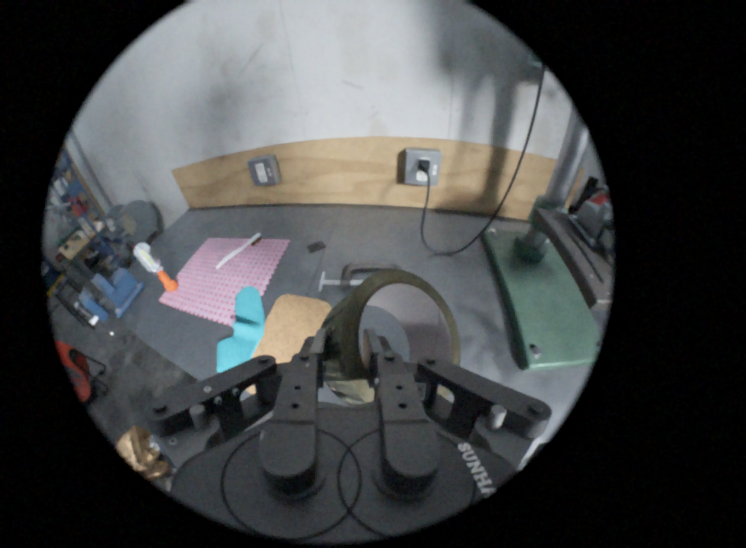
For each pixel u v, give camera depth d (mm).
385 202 697
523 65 267
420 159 505
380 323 390
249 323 414
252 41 410
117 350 1292
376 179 647
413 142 527
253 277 530
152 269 469
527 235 393
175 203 1027
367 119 531
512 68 288
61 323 1570
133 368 1168
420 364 76
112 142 782
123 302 500
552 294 308
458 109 428
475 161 498
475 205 593
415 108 468
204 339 405
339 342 111
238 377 67
